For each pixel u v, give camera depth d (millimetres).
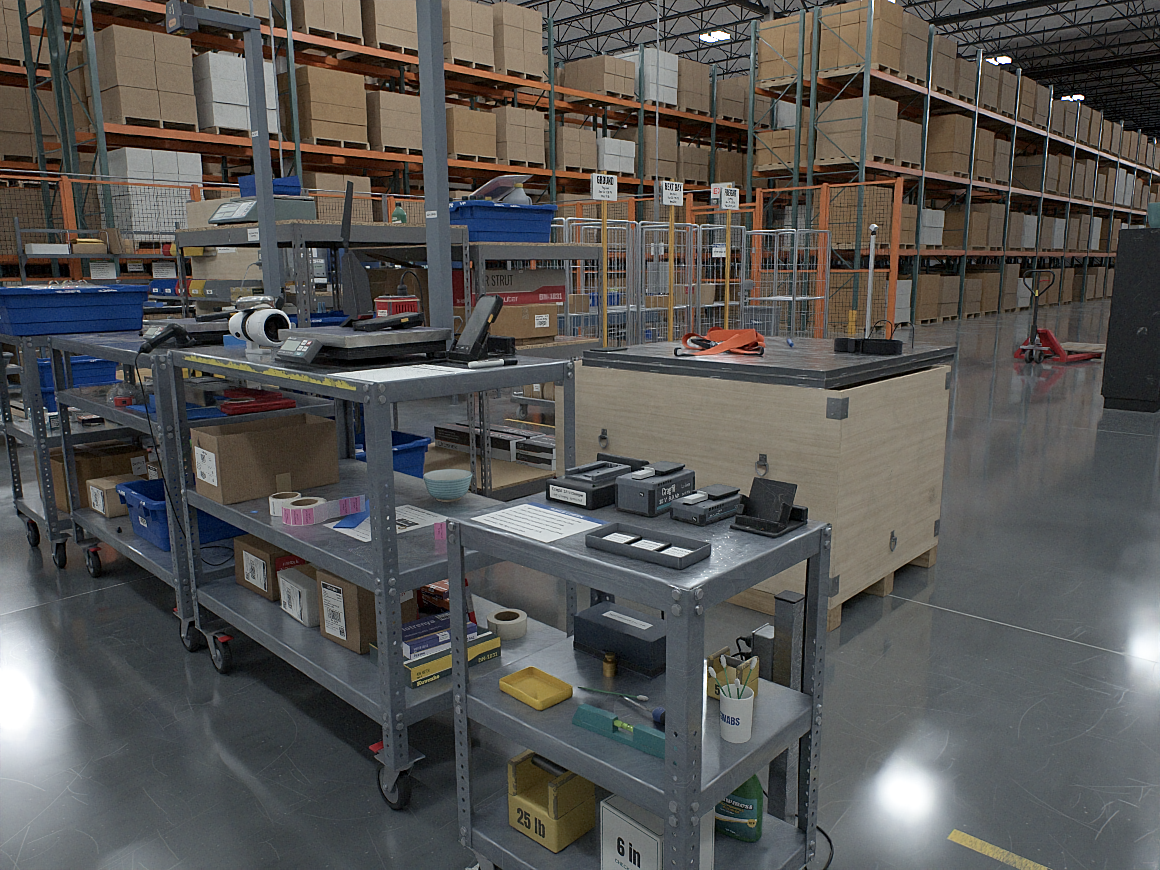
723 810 1753
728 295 8670
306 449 2778
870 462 3280
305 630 2537
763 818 1818
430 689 2176
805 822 1776
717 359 3454
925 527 3785
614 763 1490
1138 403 7864
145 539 3385
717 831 1778
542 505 1765
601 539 1479
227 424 2793
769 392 3227
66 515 3967
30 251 9574
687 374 3481
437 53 2349
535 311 4613
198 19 3075
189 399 3421
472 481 4430
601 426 3831
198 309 6032
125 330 3975
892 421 3381
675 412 3540
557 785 1687
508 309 4474
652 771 1465
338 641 2435
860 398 3146
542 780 1825
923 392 3572
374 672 2270
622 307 7891
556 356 4753
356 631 2371
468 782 1771
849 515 3205
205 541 3345
